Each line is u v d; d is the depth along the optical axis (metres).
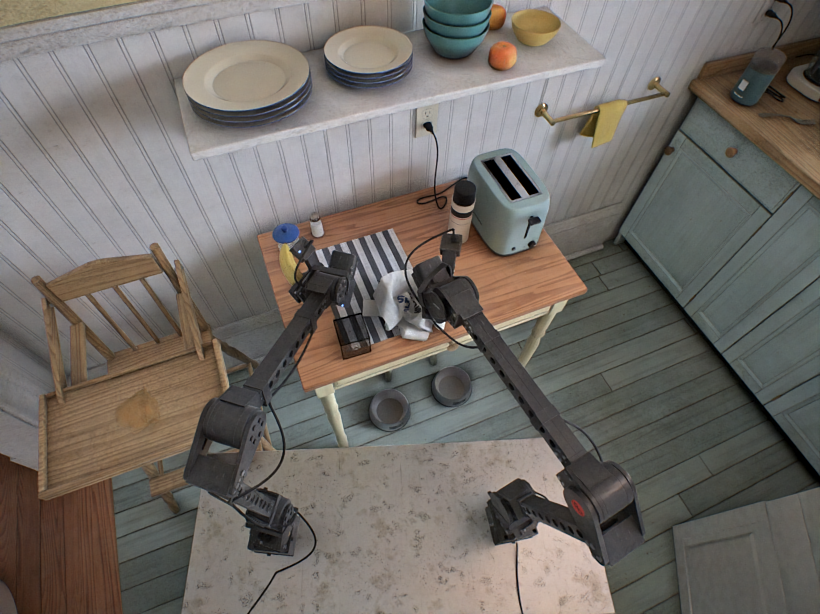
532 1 1.178
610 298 2.235
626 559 1.637
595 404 1.947
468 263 1.386
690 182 1.853
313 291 0.974
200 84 0.905
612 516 0.714
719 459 1.830
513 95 1.407
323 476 1.207
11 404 1.284
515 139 1.565
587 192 1.993
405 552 1.115
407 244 1.422
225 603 1.052
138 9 0.865
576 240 2.256
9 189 1.056
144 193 1.201
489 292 1.332
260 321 1.820
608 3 1.267
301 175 1.349
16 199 1.081
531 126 1.543
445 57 1.055
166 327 1.659
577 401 1.953
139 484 1.747
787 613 1.120
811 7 1.579
